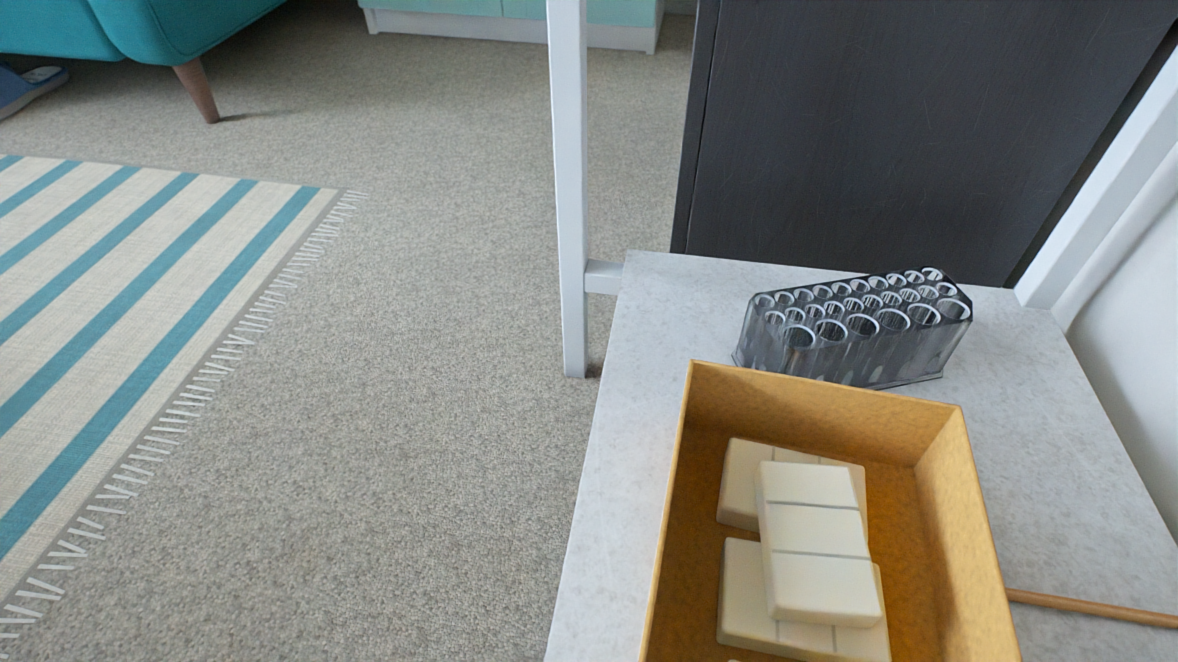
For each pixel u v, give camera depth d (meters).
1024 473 0.427
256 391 0.698
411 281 0.837
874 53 0.519
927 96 0.538
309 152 1.078
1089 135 0.540
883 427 0.402
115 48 1.020
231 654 0.503
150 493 0.605
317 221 0.930
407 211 0.955
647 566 0.376
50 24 0.997
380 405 0.686
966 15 0.489
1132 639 0.350
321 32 1.482
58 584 0.541
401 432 0.661
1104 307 0.535
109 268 0.843
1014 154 0.562
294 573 0.551
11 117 1.153
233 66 1.333
